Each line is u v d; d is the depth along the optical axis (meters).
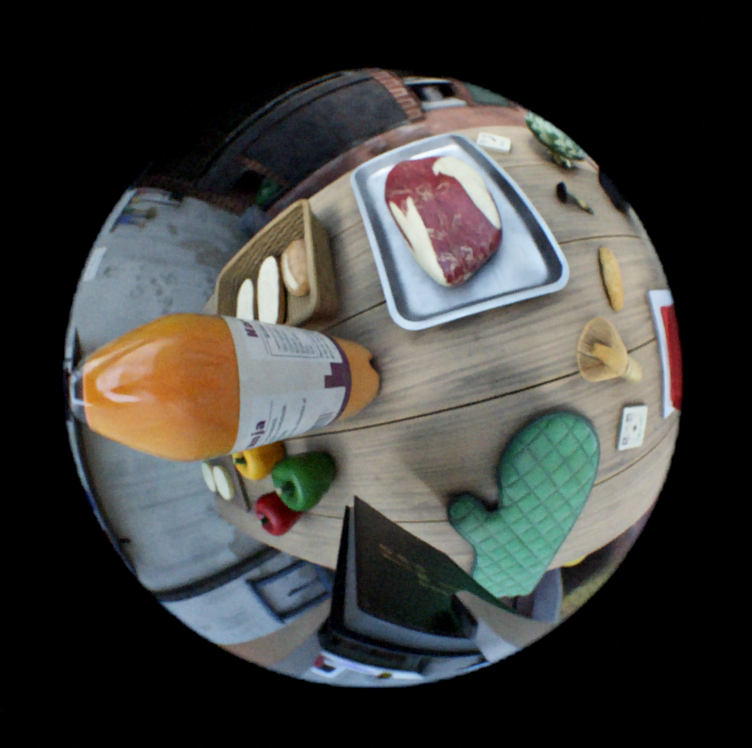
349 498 0.313
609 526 0.117
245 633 0.462
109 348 0.053
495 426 0.219
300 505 0.247
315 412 0.175
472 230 0.187
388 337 0.276
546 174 0.145
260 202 1.531
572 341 0.174
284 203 1.489
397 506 0.276
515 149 0.155
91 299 0.324
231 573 0.707
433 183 0.199
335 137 0.990
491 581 0.182
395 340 0.272
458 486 0.238
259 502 0.299
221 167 0.851
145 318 0.758
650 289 0.084
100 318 0.437
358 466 0.302
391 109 0.728
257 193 1.522
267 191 1.426
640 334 0.115
